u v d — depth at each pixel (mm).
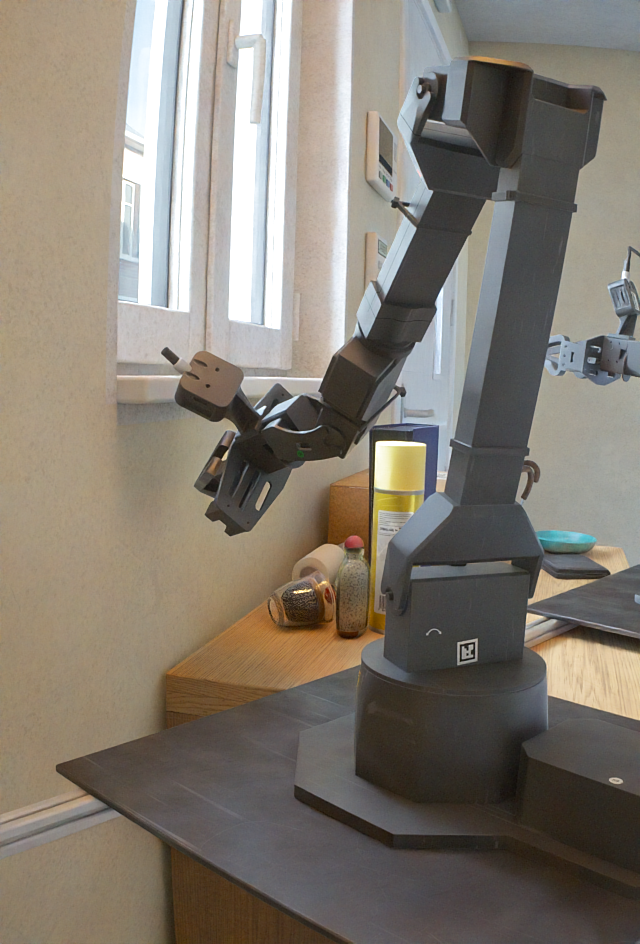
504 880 445
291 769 579
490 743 507
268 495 774
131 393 721
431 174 490
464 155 481
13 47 500
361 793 528
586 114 418
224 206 1071
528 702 519
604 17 2541
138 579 798
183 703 840
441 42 2251
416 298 587
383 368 609
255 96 1015
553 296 465
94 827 744
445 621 534
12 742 613
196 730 638
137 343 914
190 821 503
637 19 2492
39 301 594
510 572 547
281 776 568
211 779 560
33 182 561
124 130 671
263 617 1045
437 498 520
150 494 807
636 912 409
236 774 569
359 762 549
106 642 747
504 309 458
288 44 1273
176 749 604
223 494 739
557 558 1361
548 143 419
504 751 510
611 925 399
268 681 826
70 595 682
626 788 436
